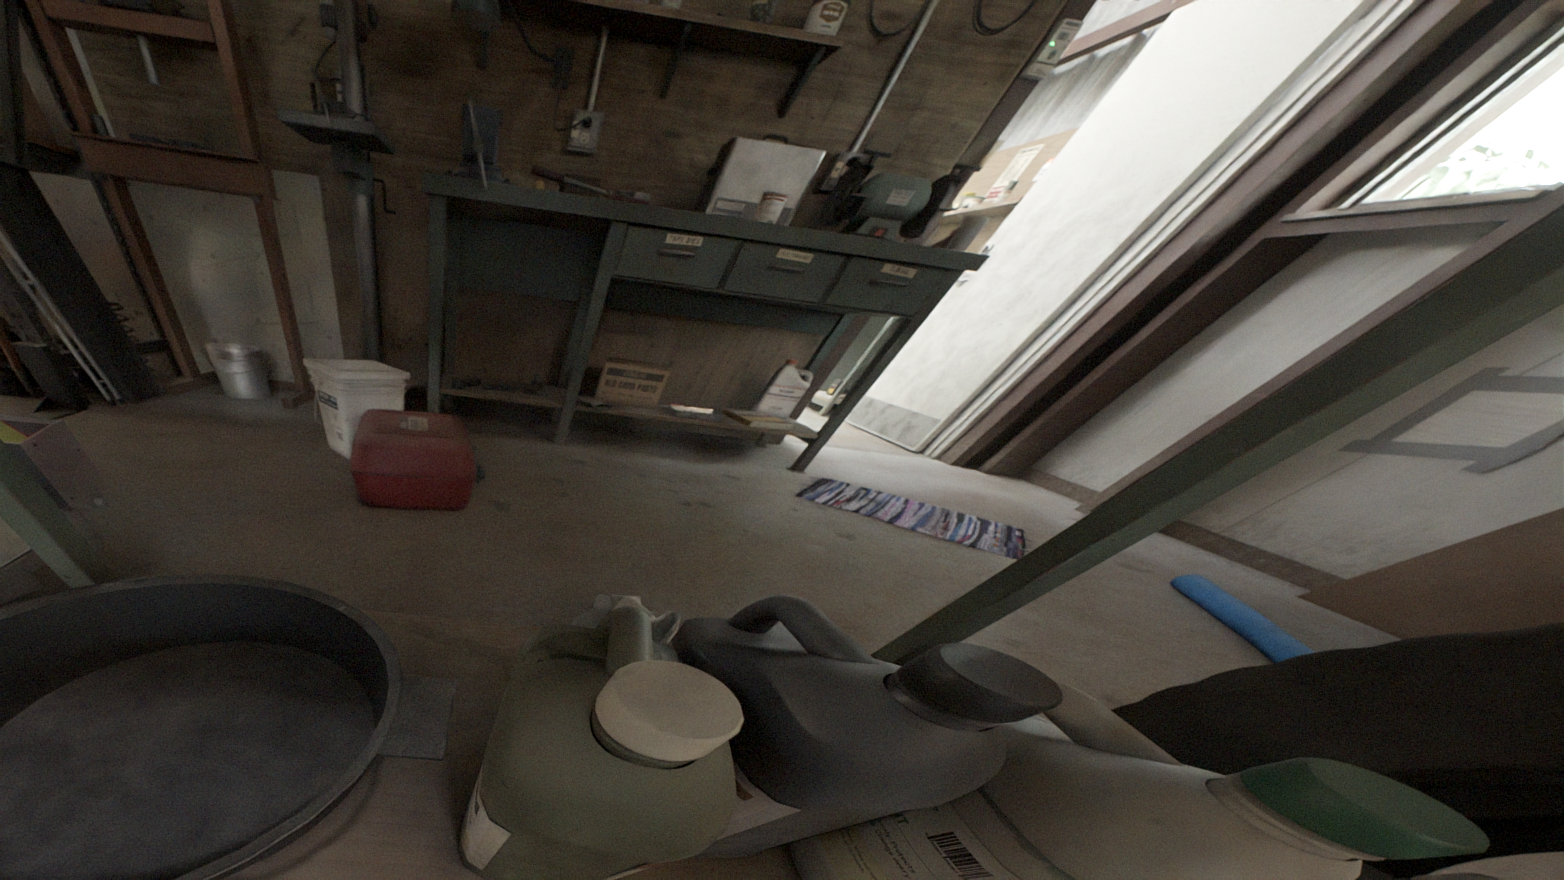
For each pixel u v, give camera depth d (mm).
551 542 1246
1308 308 1693
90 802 365
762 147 1478
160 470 1350
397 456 1154
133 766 394
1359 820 167
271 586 474
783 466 2186
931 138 1594
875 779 210
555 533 1295
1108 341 2140
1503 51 1340
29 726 414
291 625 508
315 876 342
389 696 370
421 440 1153
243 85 1401
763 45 1409
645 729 144
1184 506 405
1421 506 1428
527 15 1419
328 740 437
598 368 2274
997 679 185
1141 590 1425
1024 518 1922
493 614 943
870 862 319
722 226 1406
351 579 991
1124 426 2144
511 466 1738
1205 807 199
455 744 453
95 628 453
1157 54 1950
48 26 1306
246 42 1492
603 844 194
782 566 1282
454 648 571
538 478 1660
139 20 1290
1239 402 1691
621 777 166
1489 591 1252
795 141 1615
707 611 1044
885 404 3060
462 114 1270
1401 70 1432
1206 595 1360
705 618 359
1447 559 1319
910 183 1481
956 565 1425
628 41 1455
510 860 273
